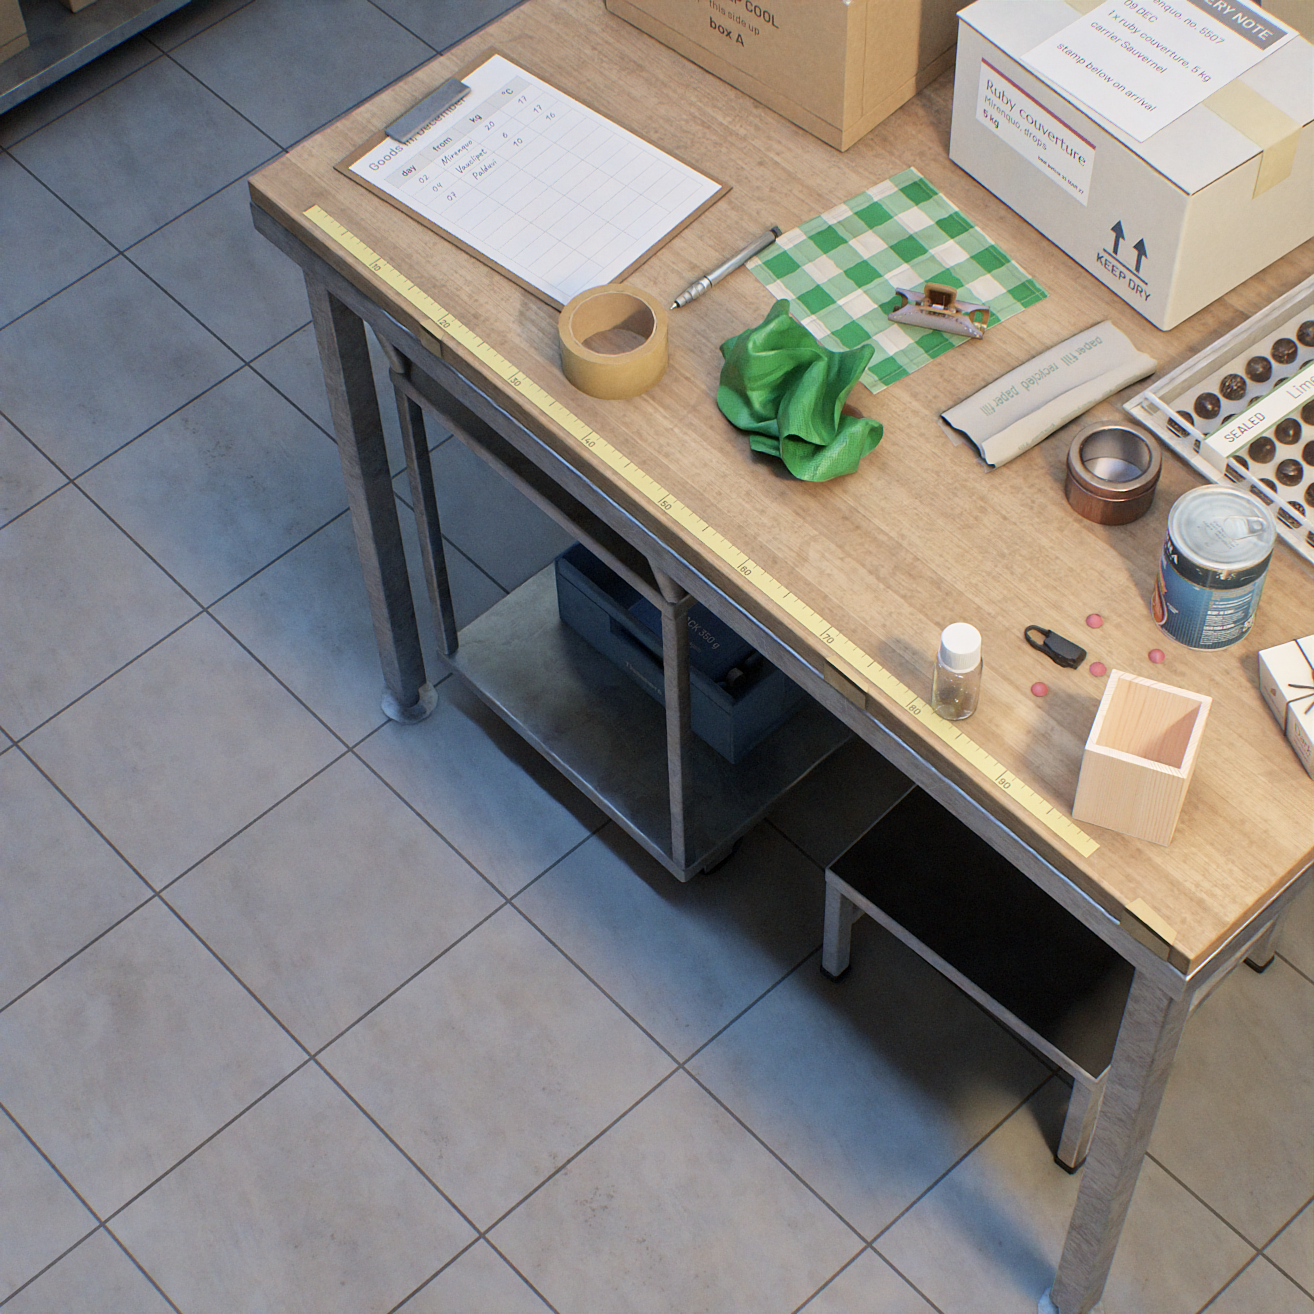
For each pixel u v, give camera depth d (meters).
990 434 2.267
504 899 3.073
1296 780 2.073
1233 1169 2.844
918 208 2.452
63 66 3.722
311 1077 2.945
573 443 2.299
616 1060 2.946
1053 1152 2.863
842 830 3.113
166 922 3.068
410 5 3.996
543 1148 2.886
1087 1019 2.701
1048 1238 2.805
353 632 3.306
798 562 2.215
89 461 3.484
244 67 3.927
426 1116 2.913
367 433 2.796
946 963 2.746
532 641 3.116
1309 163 2.303
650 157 2.498
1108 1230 2.517
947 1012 2.968
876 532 2.231
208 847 3.127
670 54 2.588
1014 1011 2.709
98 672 3.282
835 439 2.239
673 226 2.444
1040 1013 2.707
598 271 2.413
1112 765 1.981
